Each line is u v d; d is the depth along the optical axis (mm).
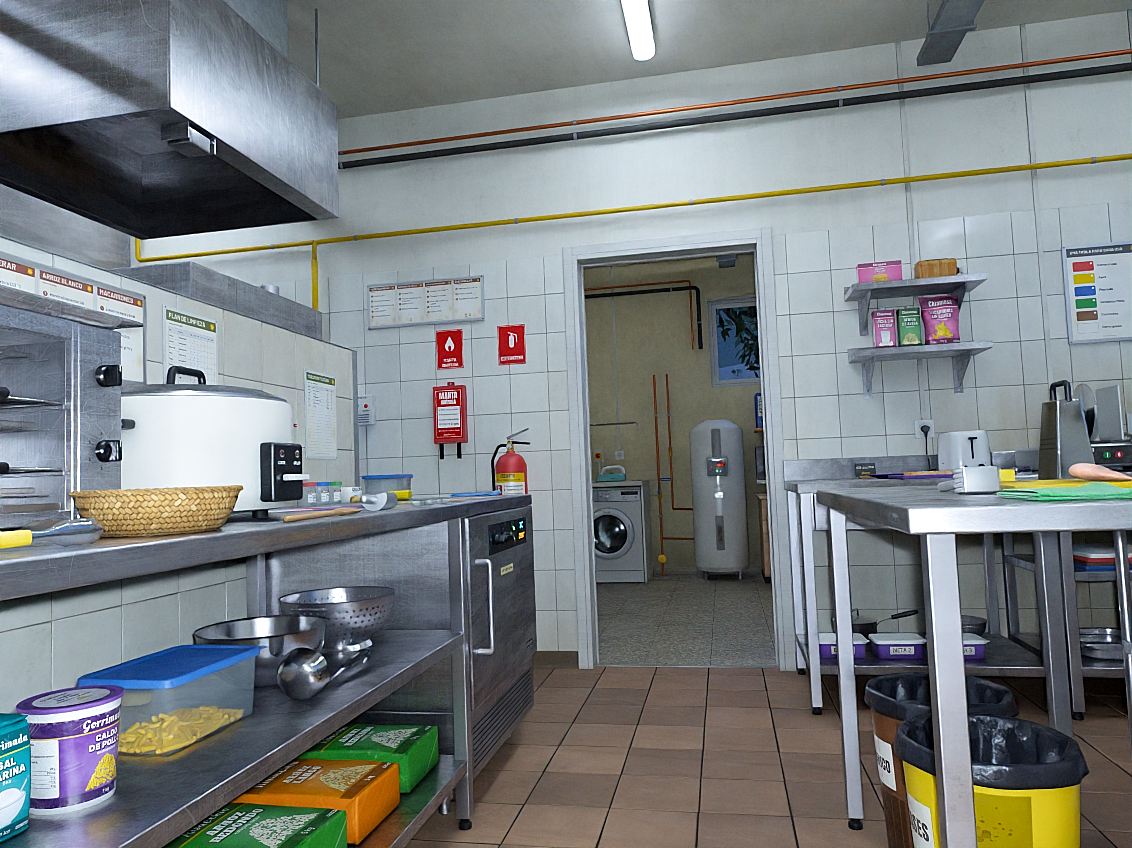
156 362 2064
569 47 3749
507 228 4159
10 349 1228
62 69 2421
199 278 2422
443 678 2263
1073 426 1728
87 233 4287
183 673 1294
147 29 2367
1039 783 1375
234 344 2397
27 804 1004
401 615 2299
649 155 4028
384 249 4294
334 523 1452
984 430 3342
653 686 3569
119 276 1947
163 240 4576
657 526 7479
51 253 1749
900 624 3664
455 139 4184
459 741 2187
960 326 3683
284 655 1644
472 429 4134
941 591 1114
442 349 4186
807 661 3180
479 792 2433
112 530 1102
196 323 2219
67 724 1057
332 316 4331
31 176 2978
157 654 1461
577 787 2442
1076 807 1419
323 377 2918
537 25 3557
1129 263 3541
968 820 1091
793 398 3817
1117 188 3585
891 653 3121
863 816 2080
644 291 7569
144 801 1083
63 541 942
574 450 4006
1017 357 3627
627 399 7603
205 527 1158
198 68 2472
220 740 1334
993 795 1394
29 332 1142
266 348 2567
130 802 1081
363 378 4273
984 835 1403
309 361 2833
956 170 3728
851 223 3810
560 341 4065
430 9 3405
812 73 3887
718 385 7536
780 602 3764
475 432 4129
